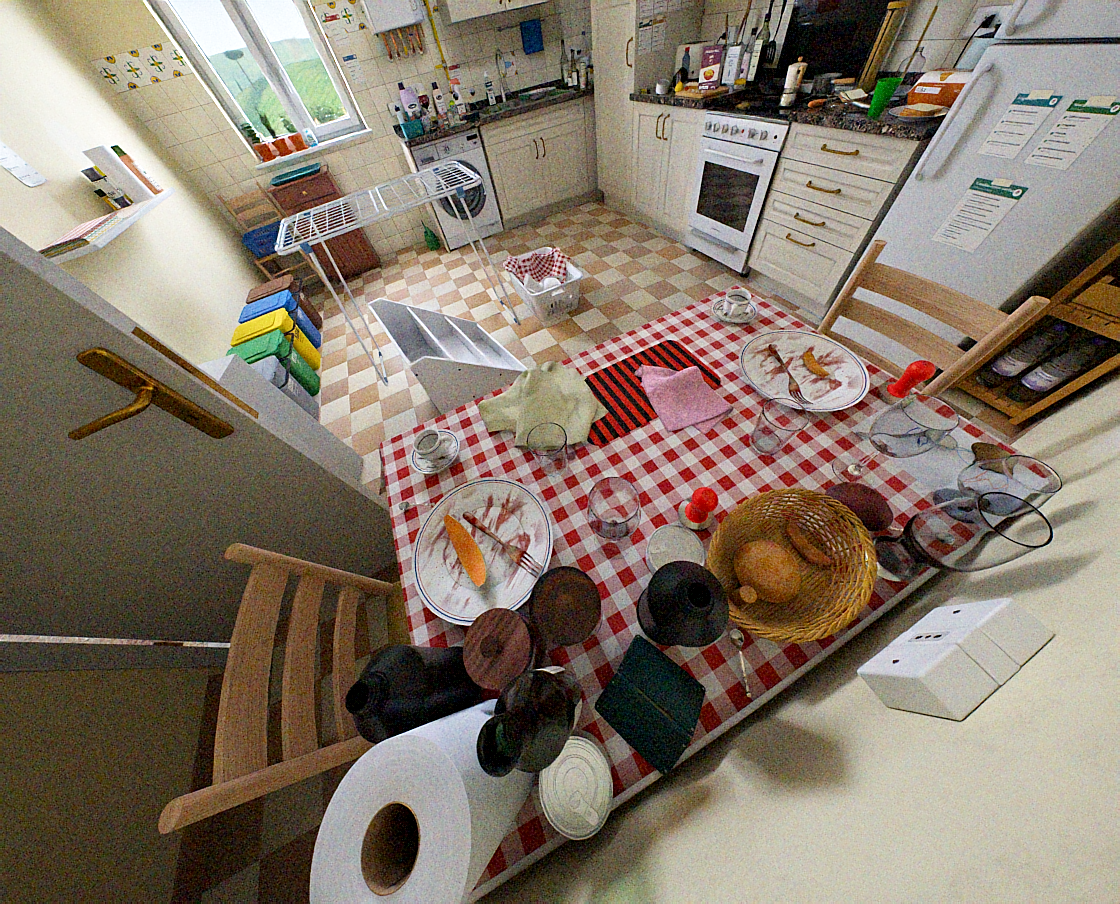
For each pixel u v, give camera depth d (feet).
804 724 1.071
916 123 3.743
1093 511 1.176
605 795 1.112
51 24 5.614
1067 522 1.226
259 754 1.391
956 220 3.702
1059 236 3.116
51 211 4.255
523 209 10.307
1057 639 0.738
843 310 2.935
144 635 3.201
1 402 1.517
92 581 2.474
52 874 2.184
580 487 2.010
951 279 3.968
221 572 3.061
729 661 1.395
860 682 1.104
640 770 1.233
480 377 4.655
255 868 2.852
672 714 1.227
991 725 0.641
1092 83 2.617
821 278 5.582
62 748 2.479
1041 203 3.118
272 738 3.440
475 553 1.818
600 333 6.750
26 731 2.359
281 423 4.070
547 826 1.177
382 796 0.757
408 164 9.556
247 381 3.726
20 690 2.418
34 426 1.642
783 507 1.644
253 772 1.330
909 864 0.501
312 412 6.336
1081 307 3.417
